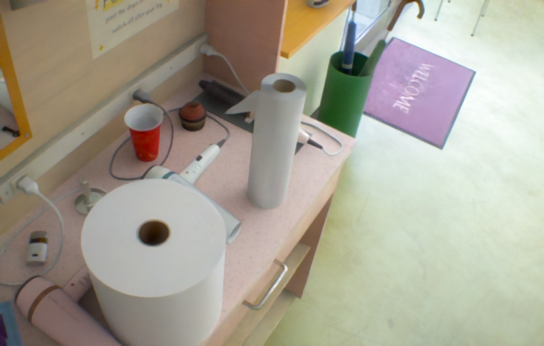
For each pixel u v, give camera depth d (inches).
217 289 29.29
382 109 105.51
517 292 76.58
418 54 123.43
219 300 31.08
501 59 128.48
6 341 28.93
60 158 36.76
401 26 133.10
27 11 28.69
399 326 70.55
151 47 42.16
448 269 78.61
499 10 151.03
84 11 33.15
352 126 88.23
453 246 82.05
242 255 36.86
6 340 29.02
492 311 73.67
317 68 88.29
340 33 91.08
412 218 85.45
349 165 92.79
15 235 35.17
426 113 106.52
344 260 77.84
